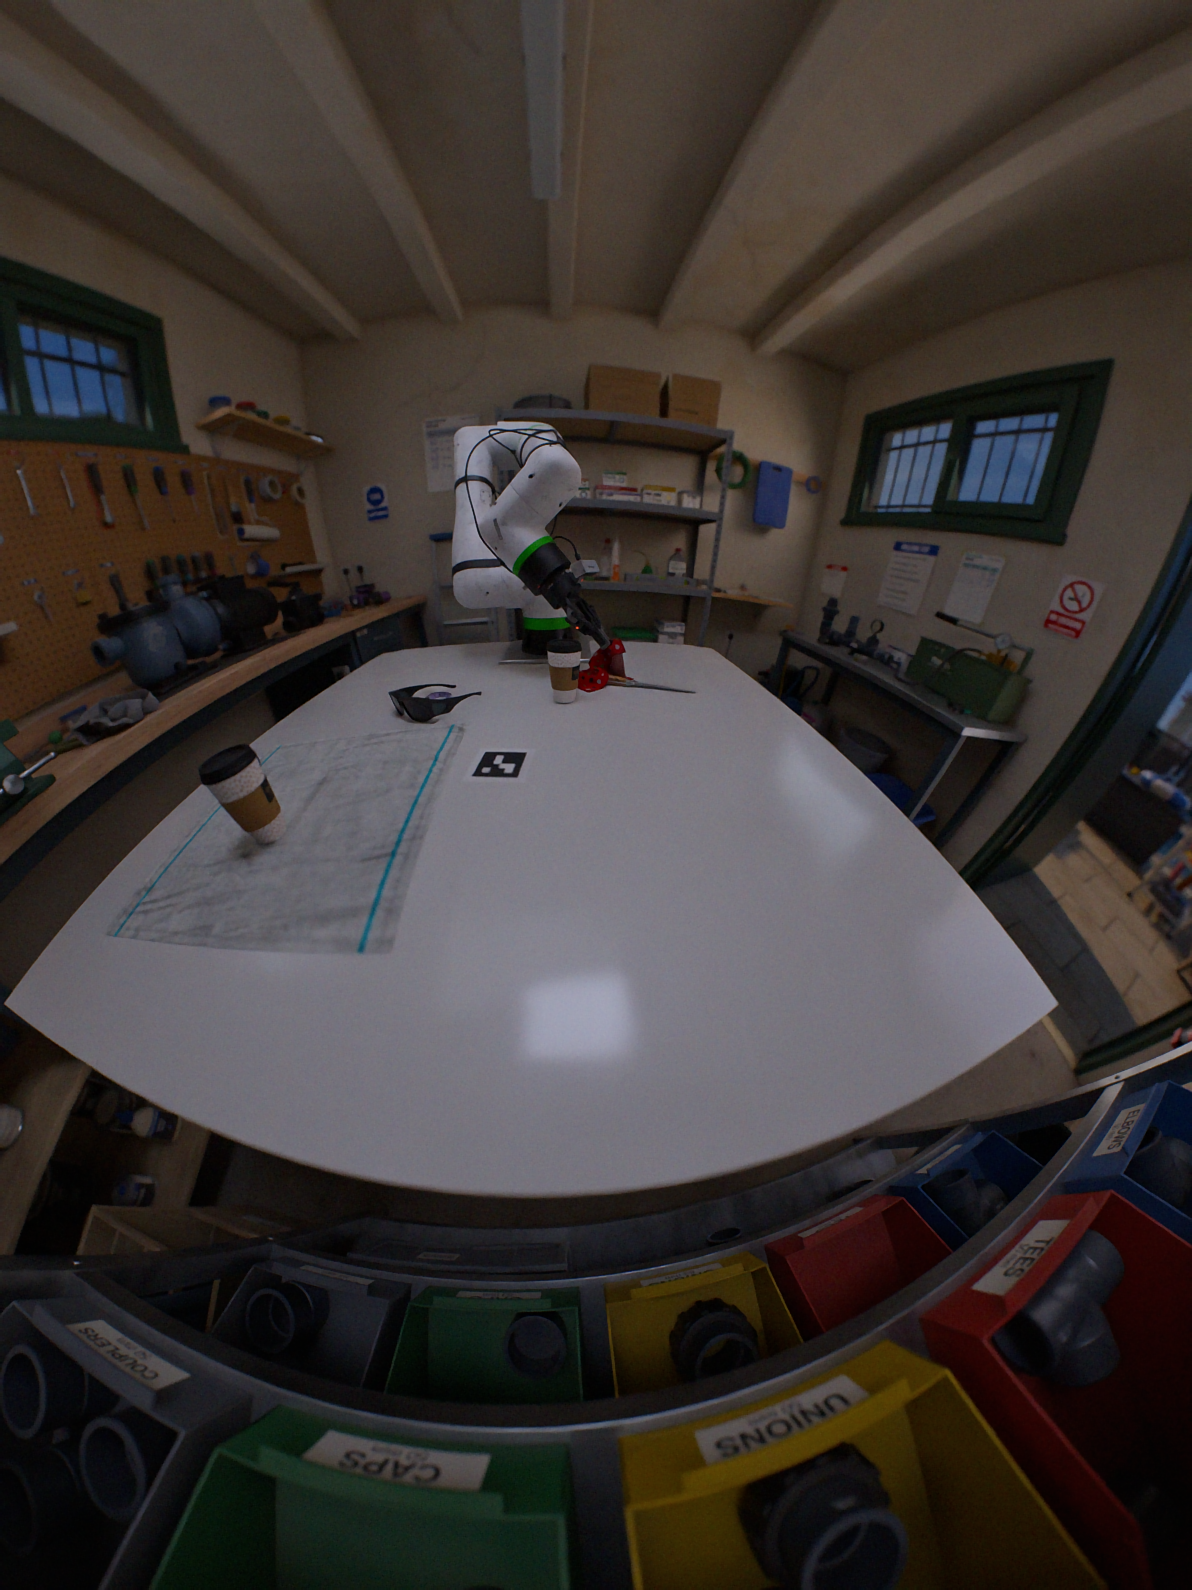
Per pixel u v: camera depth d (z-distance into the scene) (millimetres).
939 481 900
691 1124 150
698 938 249
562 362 1101
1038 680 741
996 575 802
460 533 650
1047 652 688
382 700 615
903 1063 160
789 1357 77
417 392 1088
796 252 440
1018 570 714
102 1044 102
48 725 330
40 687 296
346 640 1132
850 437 1266
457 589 698
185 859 258
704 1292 218
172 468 492
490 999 205
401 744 468
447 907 260
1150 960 671
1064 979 764
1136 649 409
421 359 975
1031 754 804
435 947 231
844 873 301
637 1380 136
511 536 510
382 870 283
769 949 240
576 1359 157
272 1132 114
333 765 417
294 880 261
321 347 786
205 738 907
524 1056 178
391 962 217
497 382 1132
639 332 1012
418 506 1496
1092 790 819
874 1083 154
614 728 524
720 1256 255
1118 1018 556
